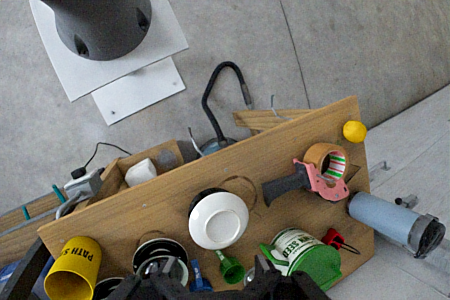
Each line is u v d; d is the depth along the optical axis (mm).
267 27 1337
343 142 570
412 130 1413
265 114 965
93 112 1120
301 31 1413
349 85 1611
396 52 1737
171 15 544
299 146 527
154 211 445
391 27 1679
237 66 1292
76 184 573
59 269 297
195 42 1222
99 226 415
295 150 525
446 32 2040
